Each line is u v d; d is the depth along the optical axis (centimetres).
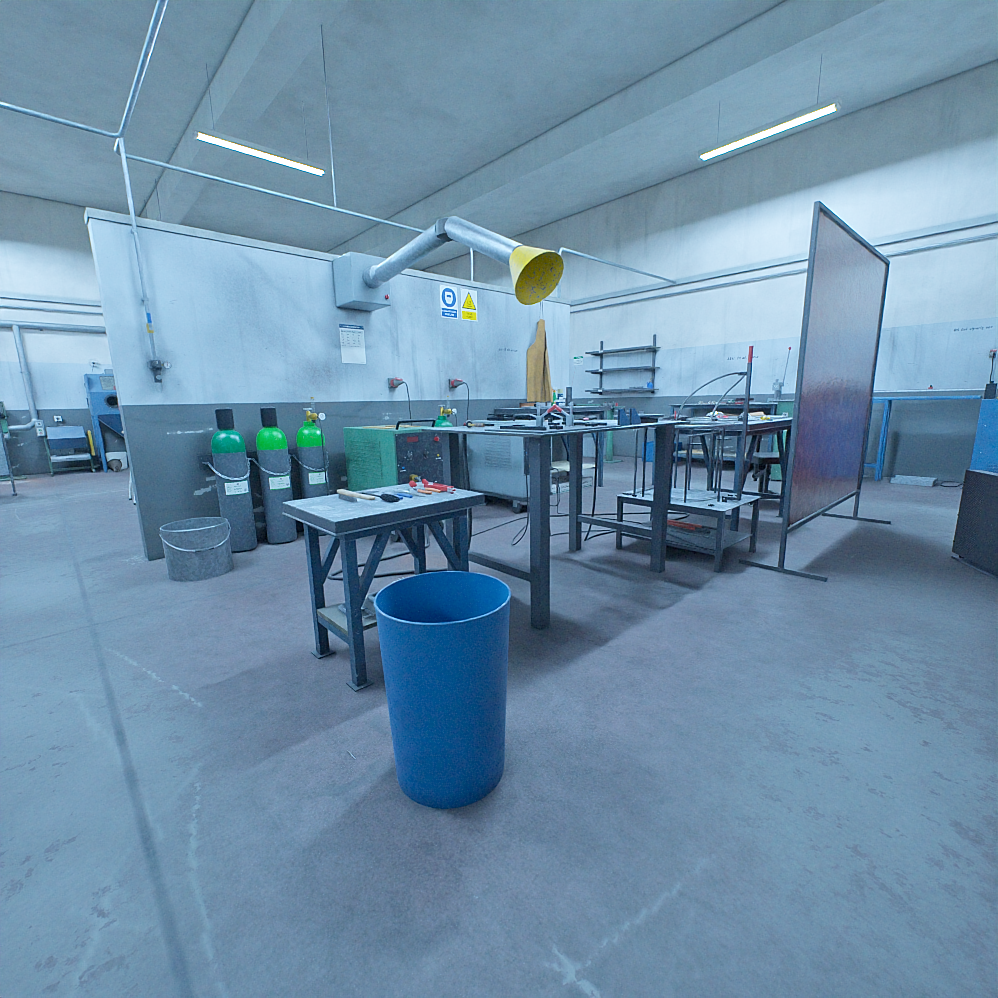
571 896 98.3
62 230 754.6
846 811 117.0
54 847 111.8
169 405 316.7
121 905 98.4
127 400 301.7
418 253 315.5
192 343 320.7
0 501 543.5
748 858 105.6
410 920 94.4
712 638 202.1
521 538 332.8
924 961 85.8
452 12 400.7
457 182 705.2
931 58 467.9
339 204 780.5
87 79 472.7
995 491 260.9
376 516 162.1
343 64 459.3
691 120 564.3
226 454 320.4
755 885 99.8
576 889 99.7
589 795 123.3
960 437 530.1
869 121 545.5
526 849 108.8
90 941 91.9
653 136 597.1
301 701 164.9
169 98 504.4
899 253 543.8
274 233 905.7
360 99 512.6
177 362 316.5
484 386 493.9
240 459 326.5
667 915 94.3
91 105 513.3
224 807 121.9
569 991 82.5
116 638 213.0
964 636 199.4
